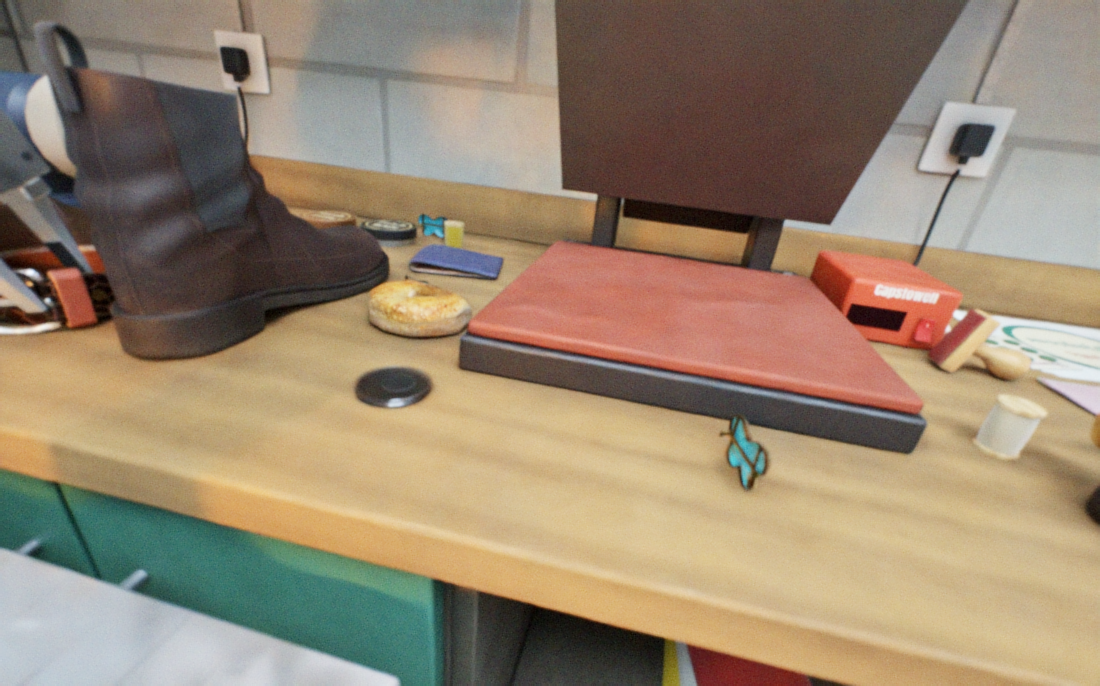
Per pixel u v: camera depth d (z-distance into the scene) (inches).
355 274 20.37
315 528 10.18
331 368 14.83
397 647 12.45
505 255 28.79
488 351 15.02
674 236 30.27
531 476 11.31
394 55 29.87
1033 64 24.14
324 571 11.72
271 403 12.86
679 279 21.73
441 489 10.62
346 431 12.12
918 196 27.50
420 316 16.59
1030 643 8.66
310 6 29.67
